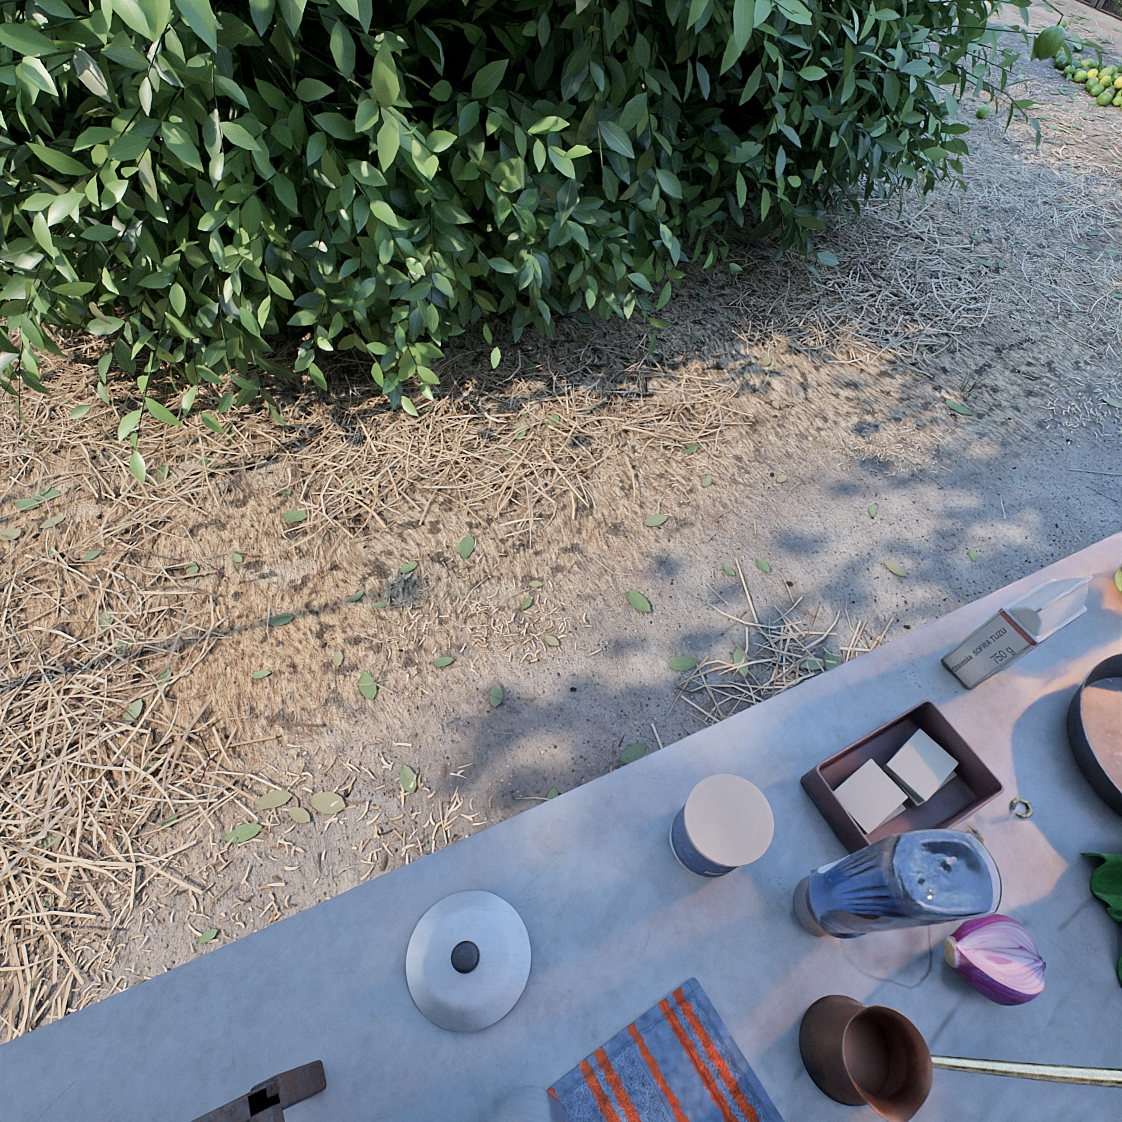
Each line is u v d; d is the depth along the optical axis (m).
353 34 1.815
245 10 1.438
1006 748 0.688
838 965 0.572
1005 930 0.542
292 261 1.633
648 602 1.660
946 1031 0.545
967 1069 0.471
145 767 1.388
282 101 1.463
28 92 1.141
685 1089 0.517
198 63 1.226
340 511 1.792
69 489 1.820
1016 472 1.946
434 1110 0.509
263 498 1.819
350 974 0.560
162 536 1.736
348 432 1.970
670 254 2.131
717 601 1.667
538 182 1.727
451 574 1.692
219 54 1.282
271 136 1.473
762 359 2.204
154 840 1.310
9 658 1.511
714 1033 0.539
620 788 0.656
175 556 1.701
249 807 1.352
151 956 1.196
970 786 0.656
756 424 2.033
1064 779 0.670
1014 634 0.639
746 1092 0.517
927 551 1.772
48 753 1.390
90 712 1.458
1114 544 0.848
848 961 0.574
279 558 1.688
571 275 1.794
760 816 0.551
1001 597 0.796
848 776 0.665
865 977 0.567
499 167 1.617
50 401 1.998
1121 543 0.849
